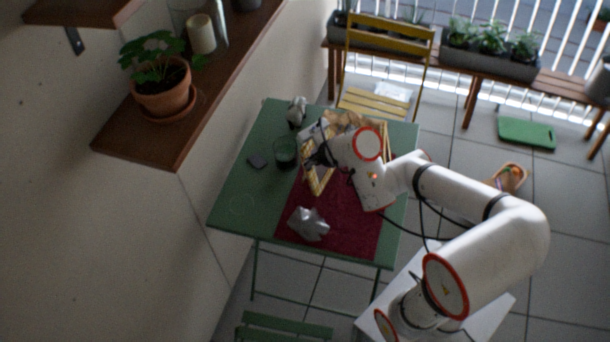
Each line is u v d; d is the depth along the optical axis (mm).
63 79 733
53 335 823
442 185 853
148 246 1174
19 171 673
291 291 1934
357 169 964
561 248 1970
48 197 760
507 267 581
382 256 1245
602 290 1802
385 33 2251
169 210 1252
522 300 1825
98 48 806
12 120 633
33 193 718
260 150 1517
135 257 1118
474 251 590
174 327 1434
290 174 1446
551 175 2253
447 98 2661
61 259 826
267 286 1954
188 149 841
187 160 1295
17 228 689
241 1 1087
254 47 1035
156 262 1235
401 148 1493
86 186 870
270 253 2058
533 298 1825
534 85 2106
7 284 676
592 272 1869
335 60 2452
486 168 2307
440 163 2344
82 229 881
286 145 1452
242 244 1958
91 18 548
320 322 1837
